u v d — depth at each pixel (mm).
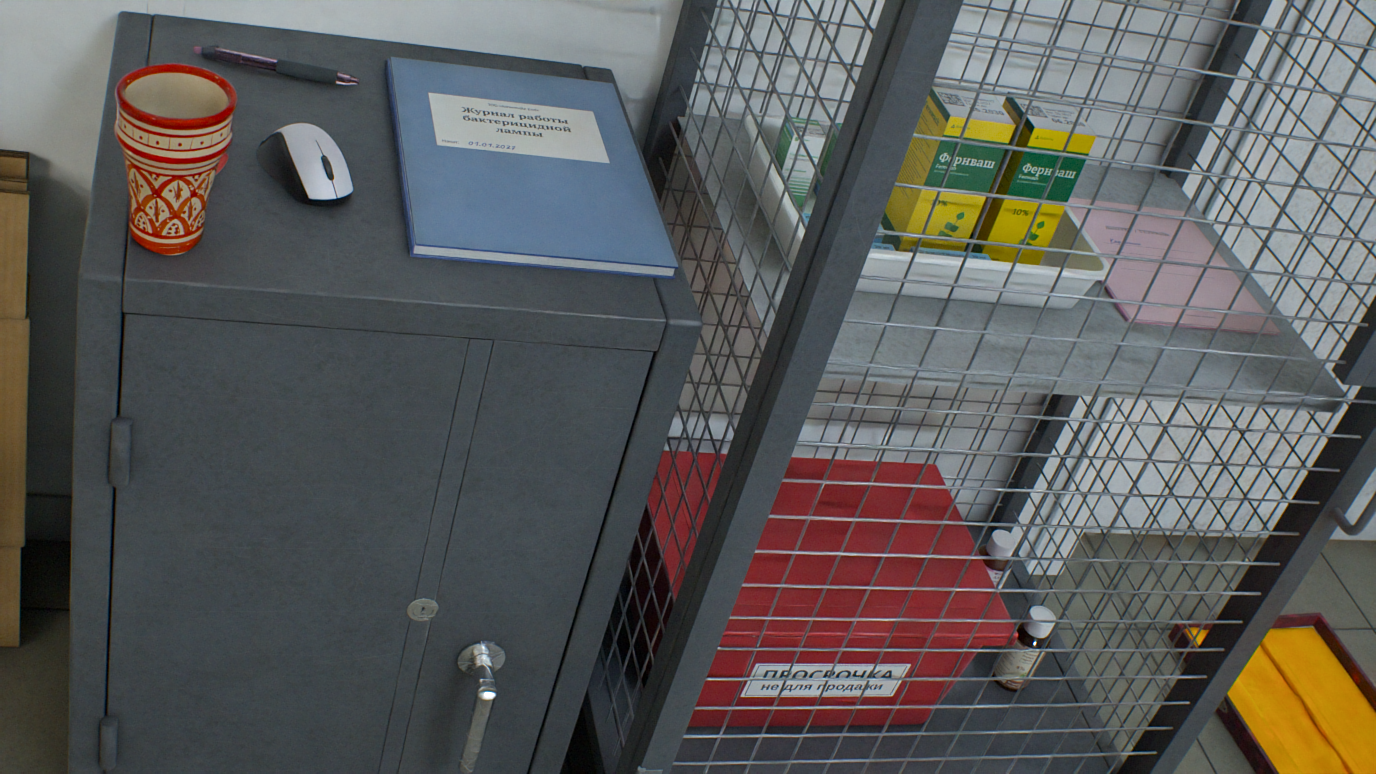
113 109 1236
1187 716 1581
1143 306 1442
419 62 1393
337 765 1440
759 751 1618
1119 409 1768
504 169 1283
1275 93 1543
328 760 1433
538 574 1335
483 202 1235
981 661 1804
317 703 1382
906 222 1370
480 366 1185
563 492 1282
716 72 1536
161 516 1213
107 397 1130
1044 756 1583
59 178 1463
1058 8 1567
